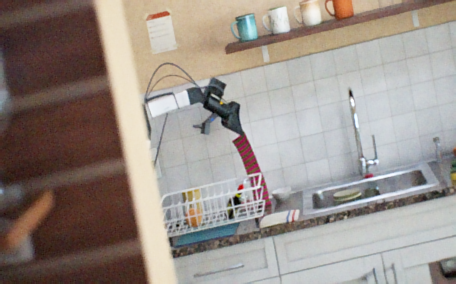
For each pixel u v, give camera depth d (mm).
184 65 5446
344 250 4913
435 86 5413
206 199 5014
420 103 5422
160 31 5433
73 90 1630
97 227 1633
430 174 5139
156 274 1697
